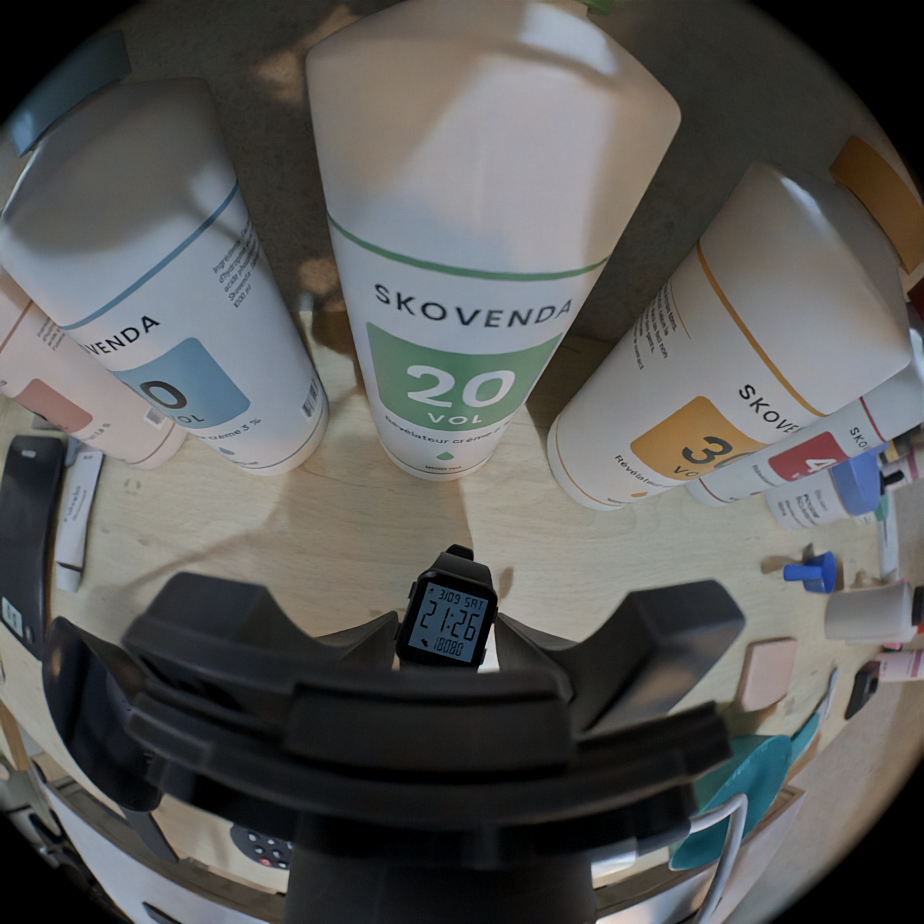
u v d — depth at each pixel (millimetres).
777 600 199
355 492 204
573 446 179
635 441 131
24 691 100
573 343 251
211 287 77
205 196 56
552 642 86
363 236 58
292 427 167
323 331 237
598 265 64
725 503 204
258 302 101
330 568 190
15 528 142
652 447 125
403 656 122
